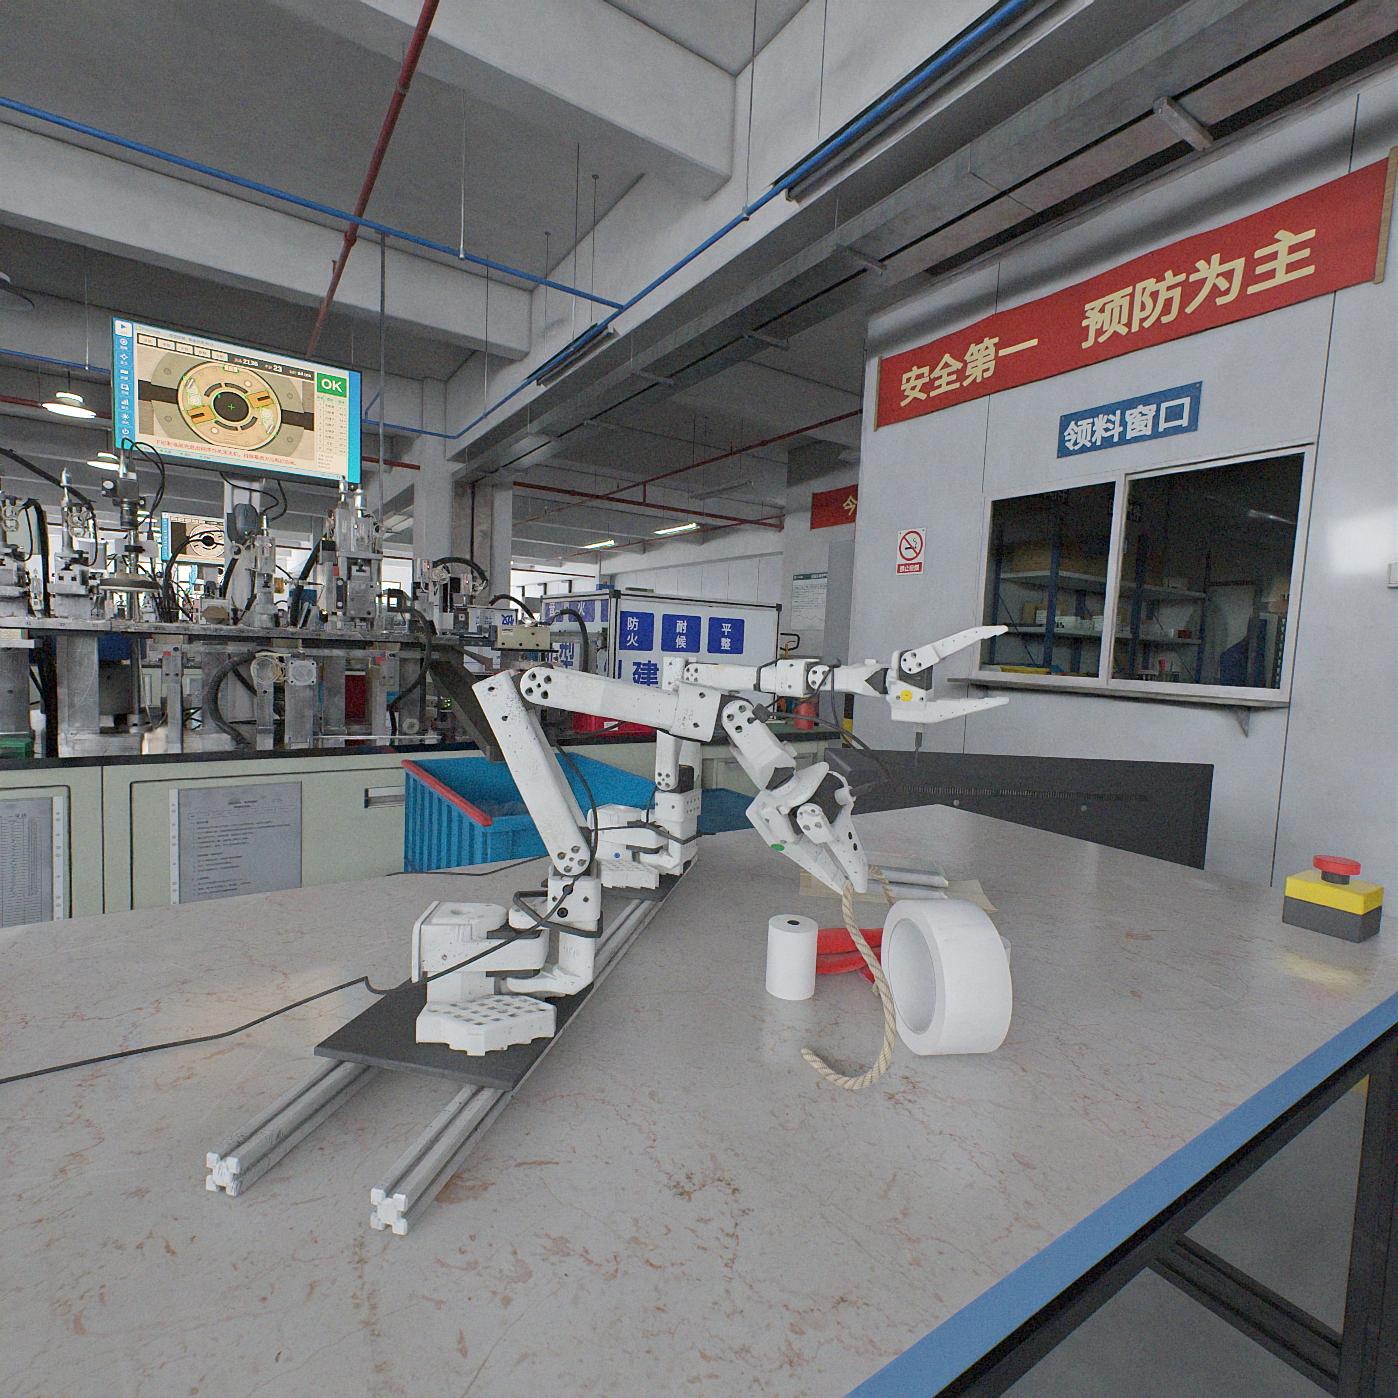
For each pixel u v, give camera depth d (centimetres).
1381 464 254.4
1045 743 356.1
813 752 239.1
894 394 432.7
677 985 62.3
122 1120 42.8
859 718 458.8
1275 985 67.9
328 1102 43.8
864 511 454.7
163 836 146.6
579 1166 40.5
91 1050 49.6
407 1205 35.3
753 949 70.3
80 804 139.2
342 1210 36.8
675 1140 42.9
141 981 59.2
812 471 1037.1
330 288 486.1
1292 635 278.1
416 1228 35.9
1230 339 291.6
